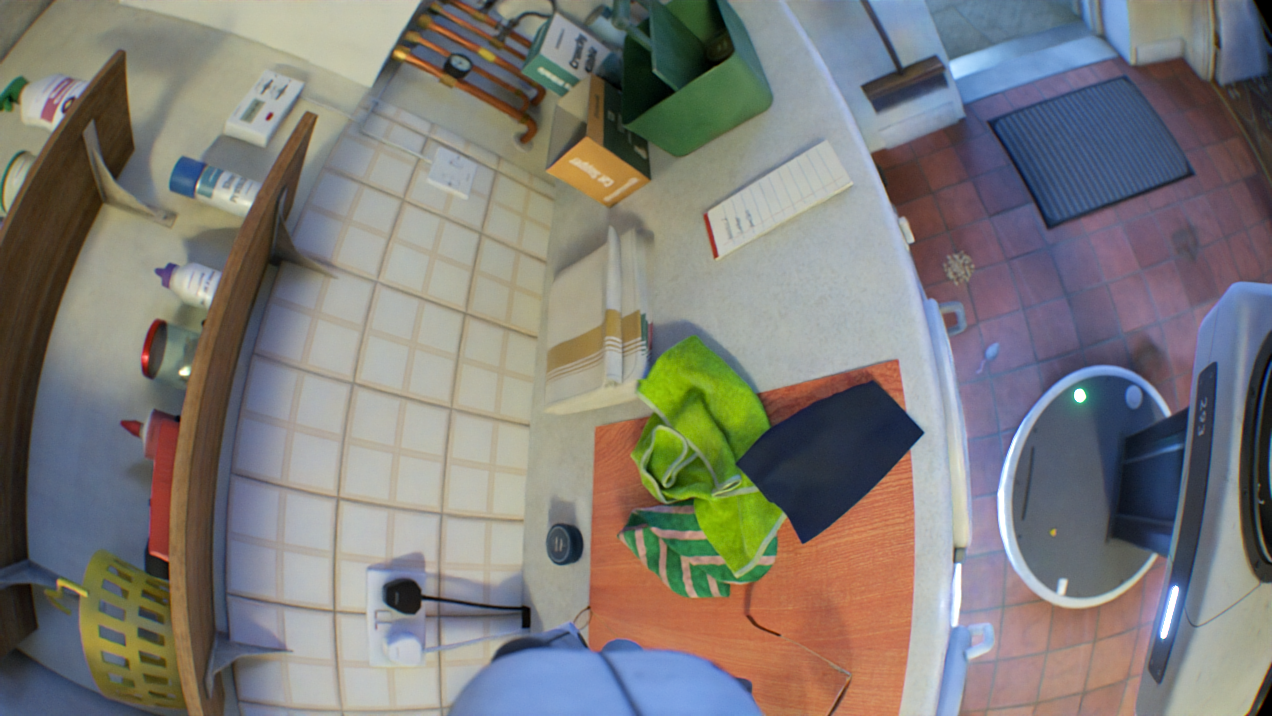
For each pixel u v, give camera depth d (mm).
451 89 758
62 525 158
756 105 504
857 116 1155
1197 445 68
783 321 435
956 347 978
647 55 688
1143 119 416
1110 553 380
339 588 439
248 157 450
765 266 468
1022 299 836
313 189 525
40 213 115
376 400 551
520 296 771
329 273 524
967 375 938
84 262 237
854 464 339
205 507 294
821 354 394
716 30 630
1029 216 831
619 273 577
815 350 400
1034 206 817
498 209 778
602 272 617
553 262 811
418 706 447
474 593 574
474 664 532
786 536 368
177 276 326
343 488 487
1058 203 745
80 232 217
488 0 734
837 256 403
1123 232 561
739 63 442
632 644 129
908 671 238
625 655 68
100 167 210
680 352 495
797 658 315
